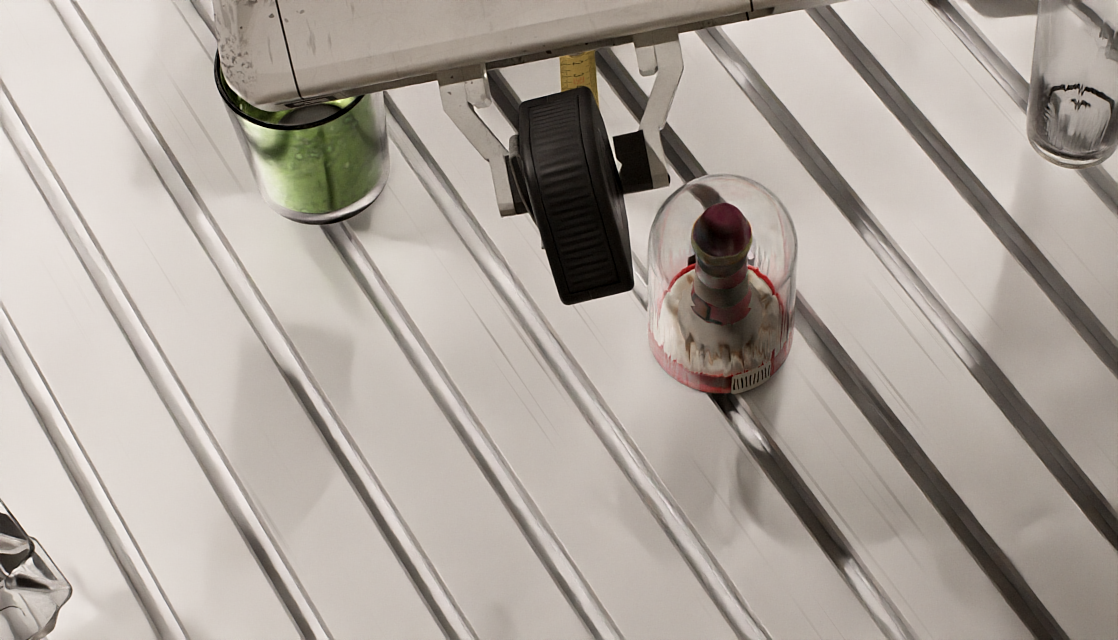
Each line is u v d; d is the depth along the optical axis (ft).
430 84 3.235
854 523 2.861
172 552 2.891
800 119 3.171
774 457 2.942
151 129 3.251
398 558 2.874
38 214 3.159
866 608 2.807
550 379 2.986
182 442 2.969
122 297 3.131
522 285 3.062
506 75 3.235
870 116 3.167
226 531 2.902
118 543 2.945
